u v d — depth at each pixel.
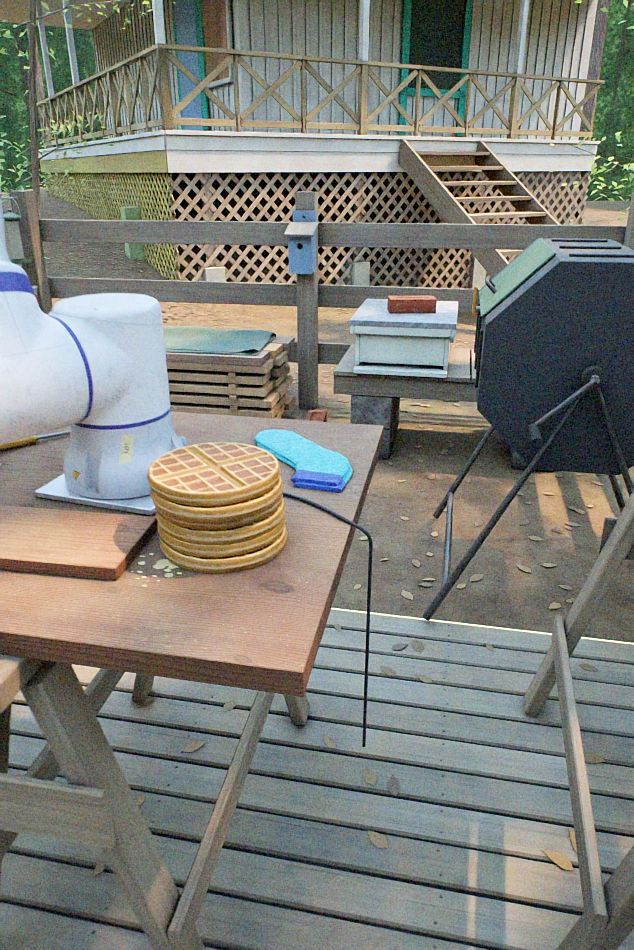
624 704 1.732
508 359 1.725
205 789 1.498
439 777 1.526
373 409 3.115
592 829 1.100
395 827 1.410
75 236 3.862
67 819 0.872
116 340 0.965
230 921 1.234
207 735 1.642
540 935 1.210
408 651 1.926
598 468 1.793
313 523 0.994
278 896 1.277
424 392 3.034
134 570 0.879
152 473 0.886
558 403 1.745
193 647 0.736
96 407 0.978
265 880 1.306
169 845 1.374
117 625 0.772
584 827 1.105
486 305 1.852
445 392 3.015
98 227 3.814
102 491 1.035
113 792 0.901
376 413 3.119
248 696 1.764
